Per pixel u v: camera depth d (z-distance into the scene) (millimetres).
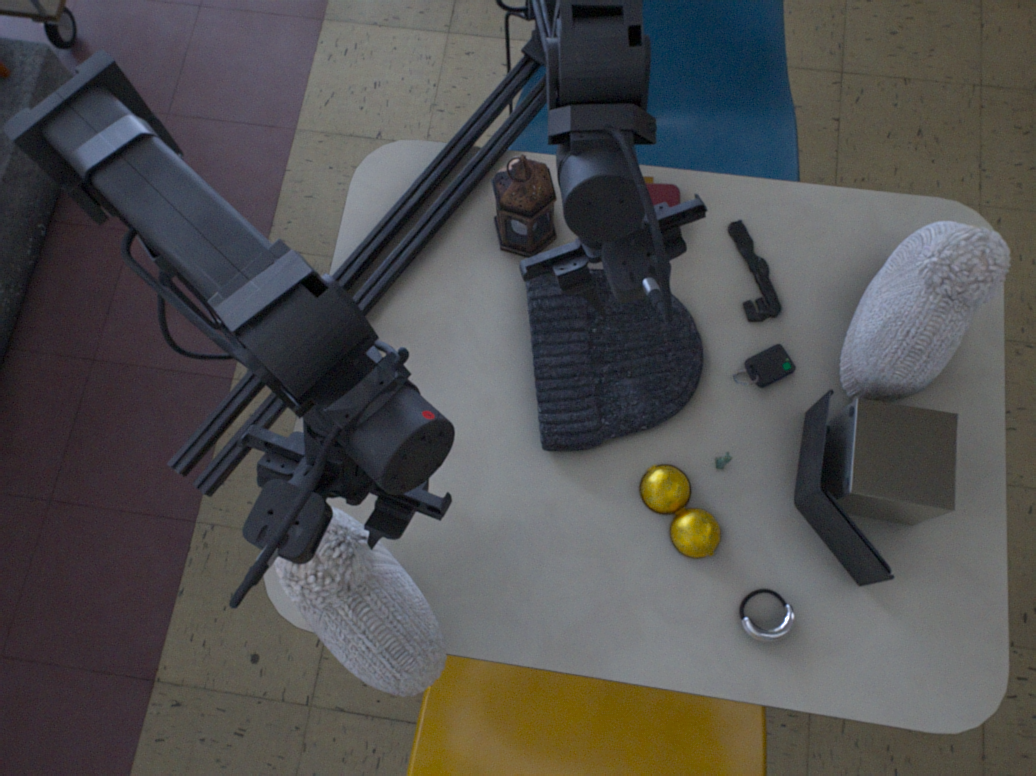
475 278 1040
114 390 1804
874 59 1970
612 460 969
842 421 912
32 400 1804
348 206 1074
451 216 1065
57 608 1678
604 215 636
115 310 1857
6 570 1703
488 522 954
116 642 1655
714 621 915
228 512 1720
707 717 1152
